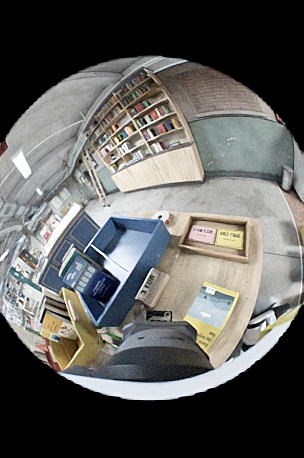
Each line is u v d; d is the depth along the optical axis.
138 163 2.220
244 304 0.156
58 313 0.245
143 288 0.276
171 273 0.348
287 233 0.465
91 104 1.158
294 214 0.416
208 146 1.425
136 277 0.317
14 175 0.835
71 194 5.847
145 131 1.551
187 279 0.306
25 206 2.169
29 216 4.579
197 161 1.582
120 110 1.210
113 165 2.928
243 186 1.290
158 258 0.396
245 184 1.287
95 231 1.988
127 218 0.514
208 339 0.131
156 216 0.545
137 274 0.318
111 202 3.751
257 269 0.190
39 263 1.134
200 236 0.369
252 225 0.280
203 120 1.028
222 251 0.294
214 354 0.094
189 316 0.204
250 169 1.188
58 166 3.736
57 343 0.171
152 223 0.423
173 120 1.154
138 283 0.327
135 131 1.669
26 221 3.721
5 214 0.820
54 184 5.753
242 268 0.226
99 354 0.179
